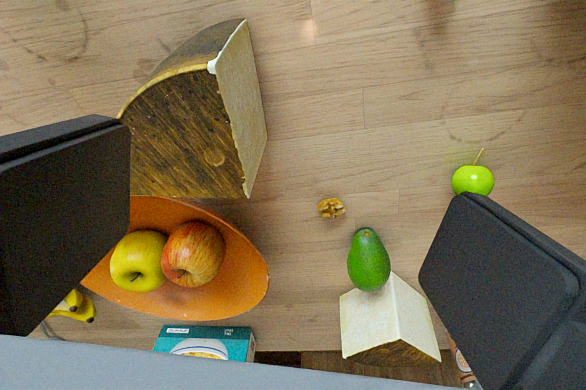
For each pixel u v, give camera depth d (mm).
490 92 270
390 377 2218
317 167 337
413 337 411
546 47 243
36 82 289
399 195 358
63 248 56
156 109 189
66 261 57
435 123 293
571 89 264
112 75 280
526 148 306
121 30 253
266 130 308
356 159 327
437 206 366
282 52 258
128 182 77
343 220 392
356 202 369
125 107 190
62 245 55
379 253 375
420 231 397
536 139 298
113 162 68
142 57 267
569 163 314
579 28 233
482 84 266
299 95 282
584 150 303
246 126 229
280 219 398
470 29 238
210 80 175
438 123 293
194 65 171
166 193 238
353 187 353
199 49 189
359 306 467
